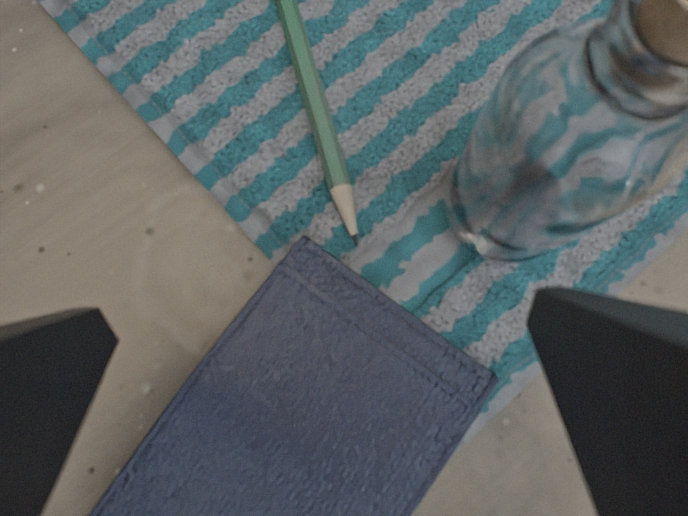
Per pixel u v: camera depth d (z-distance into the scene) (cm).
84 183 17.1
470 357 14.8
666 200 16.1
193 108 17.1
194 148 16.8
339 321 14.7
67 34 18.3
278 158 16.7
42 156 17.4
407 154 16.6
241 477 13.8
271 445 13.9
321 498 13.9
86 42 17.7
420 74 17.2
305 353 14.4
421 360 14.7
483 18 17.6
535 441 15.1
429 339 14.9
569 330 7.9
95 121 17.6
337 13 17.7
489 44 17.4
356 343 14.6
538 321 9.3
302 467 13.9
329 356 14.4
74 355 8.7
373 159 16.6
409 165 16.5
